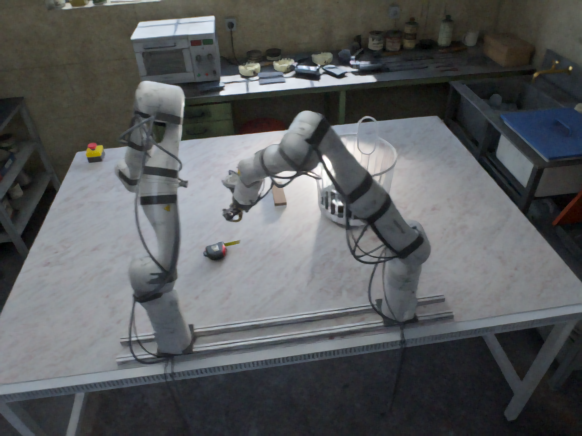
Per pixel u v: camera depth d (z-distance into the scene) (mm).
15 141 2959
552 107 2286
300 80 2628
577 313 1322
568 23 2375
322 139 868
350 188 961
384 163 1995
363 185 952
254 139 2213
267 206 1781
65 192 1915
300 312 1358
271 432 1898
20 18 2652
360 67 2650
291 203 1790
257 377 2106
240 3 2770
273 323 1320
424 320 1306
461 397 1985
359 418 1931
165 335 1174
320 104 3288
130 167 1199
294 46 2988
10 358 1263
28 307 1412
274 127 2905
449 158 2008
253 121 2990
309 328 1311
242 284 1458
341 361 2156
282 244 1602
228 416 1960
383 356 2168
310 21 2896
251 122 2980
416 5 2916
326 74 2686
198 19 2680
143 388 2081
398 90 3296
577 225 1930
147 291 1104
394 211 1016
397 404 1973
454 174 1907
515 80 2580
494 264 1483
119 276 1507
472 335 1313
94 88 2990
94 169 2053
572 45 2367
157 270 1035
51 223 1749
